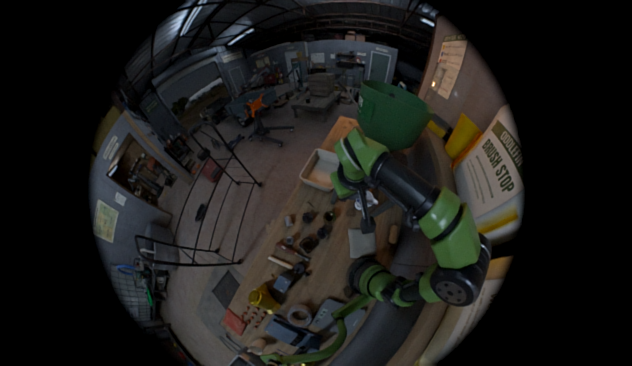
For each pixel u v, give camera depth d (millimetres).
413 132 184
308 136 2285
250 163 2086
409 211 80
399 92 231
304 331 279
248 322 298
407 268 290
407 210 83
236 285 1052
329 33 2748
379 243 473
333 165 727
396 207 546
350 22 1585
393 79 3173
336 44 2813
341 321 199
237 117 2624
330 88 2393
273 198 1666
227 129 3104
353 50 2797
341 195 212
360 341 185
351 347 181
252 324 300
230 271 1158
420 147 479
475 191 60
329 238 522
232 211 1621
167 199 1990
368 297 261
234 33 1831
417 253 281
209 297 900
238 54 3641
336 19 1488
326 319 308
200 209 1663
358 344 175
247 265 1212
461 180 100
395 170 91
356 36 2146
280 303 376
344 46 2776
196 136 3630
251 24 1567
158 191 2103
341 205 597
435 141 188
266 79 5079
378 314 251
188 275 1040
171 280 890
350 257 459
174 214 1699
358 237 500
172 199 1950
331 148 809
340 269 442
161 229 1178
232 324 278
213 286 1011
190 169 2400
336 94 2569
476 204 54
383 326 176
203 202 1769
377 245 470
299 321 311
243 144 2453
